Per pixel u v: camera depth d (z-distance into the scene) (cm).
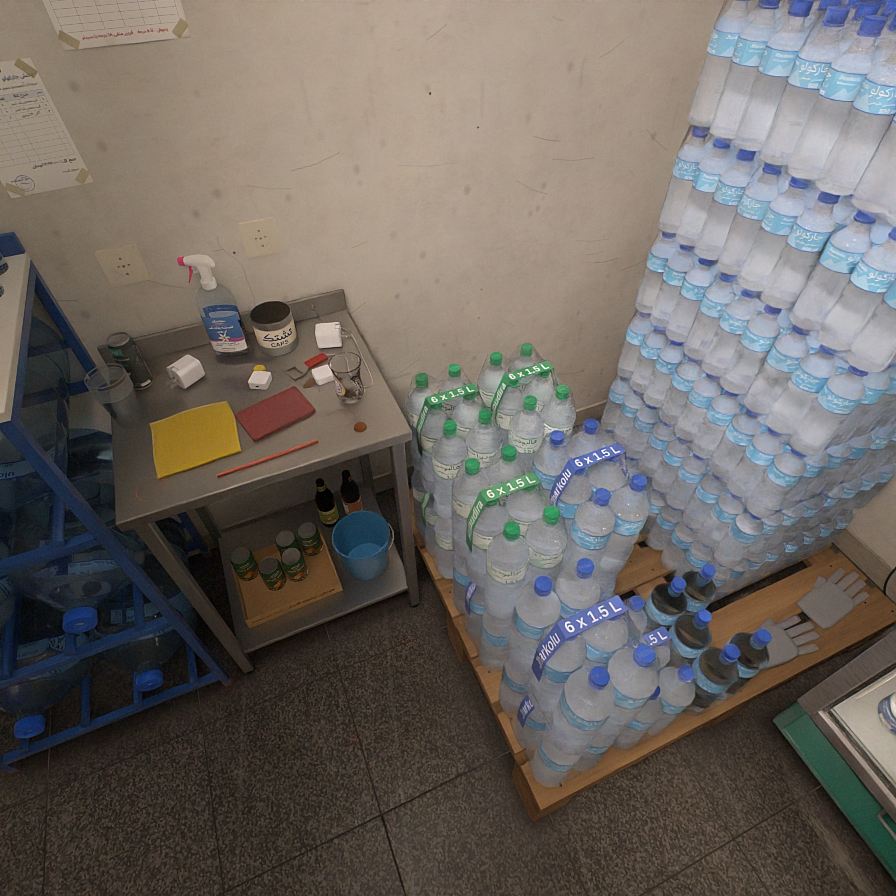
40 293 117.6
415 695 166.4
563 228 165.6
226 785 151.4
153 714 163.5
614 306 198.3
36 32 93.8
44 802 149.1
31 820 146.5
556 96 137.1
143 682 145.3
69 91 100.6
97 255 120.0
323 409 126.1
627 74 140.5
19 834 144.5
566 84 136.0
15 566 103.5
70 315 127.1
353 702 165.3
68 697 166.9
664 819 145.5
